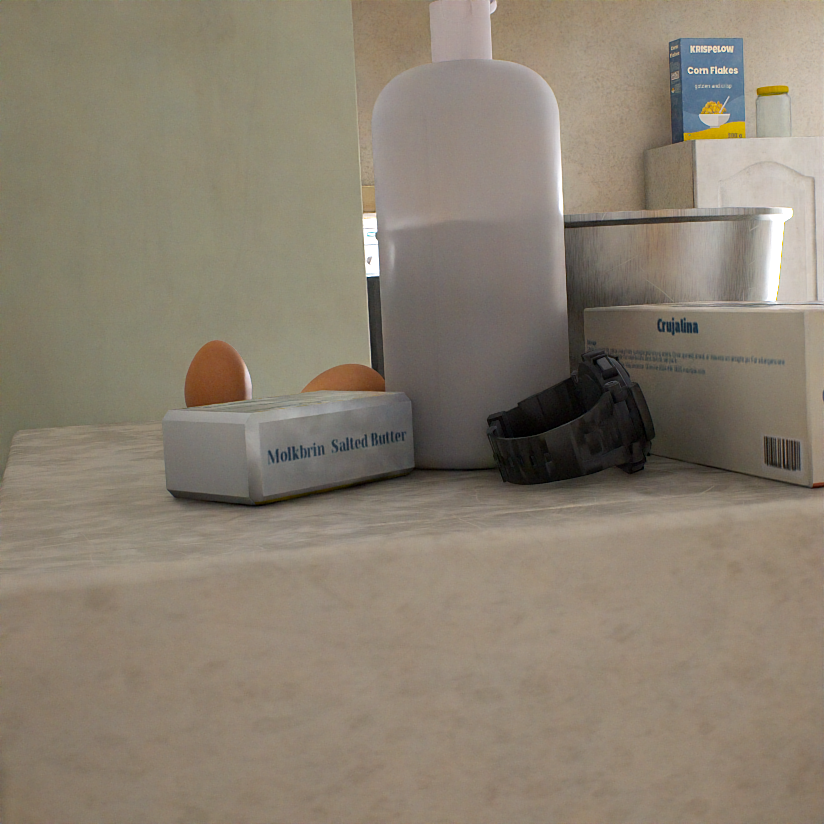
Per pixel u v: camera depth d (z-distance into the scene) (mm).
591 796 514
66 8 1106
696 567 517
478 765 502
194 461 596
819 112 4045
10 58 1098
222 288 1153
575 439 576
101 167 1122
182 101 1133
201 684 475
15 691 460
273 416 581
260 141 1151
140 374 1142
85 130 1116
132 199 1129
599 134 3884
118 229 1128
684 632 518
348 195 1173
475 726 500
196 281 1147
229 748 479
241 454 575
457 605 495
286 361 1170
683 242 783
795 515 526
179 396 1151
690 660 519
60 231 1117
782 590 527
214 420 586
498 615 499
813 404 550
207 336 1153
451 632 495
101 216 1124
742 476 595
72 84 1111
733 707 525
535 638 504
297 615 481
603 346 715
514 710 504
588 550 506
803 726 533
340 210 1172
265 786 483
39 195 1111
